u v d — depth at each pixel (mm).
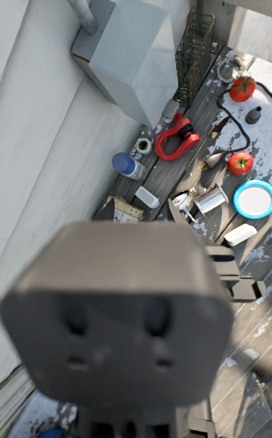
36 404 1757
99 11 237
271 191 447
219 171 496
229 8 412
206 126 499
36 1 205
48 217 424
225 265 115
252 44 780
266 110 459
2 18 183
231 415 1267
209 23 371
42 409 1740
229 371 1256
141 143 536
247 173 478
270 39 742
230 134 484
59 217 476
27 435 1811
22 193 322
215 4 420
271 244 1148
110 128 443
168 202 177
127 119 476
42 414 1743
